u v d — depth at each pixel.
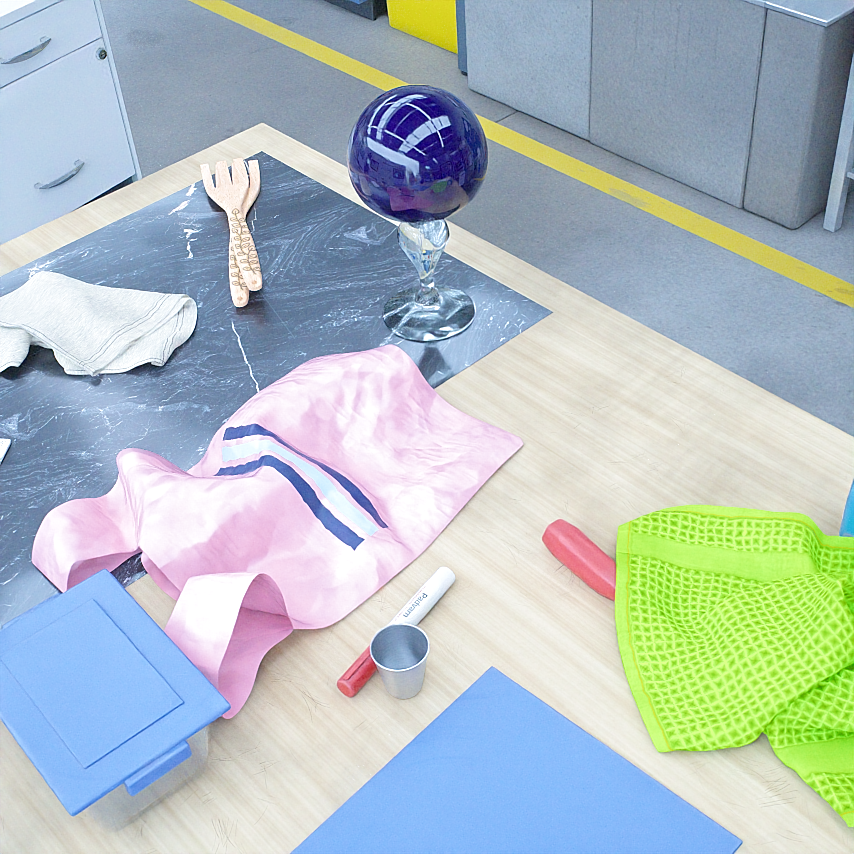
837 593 0.911
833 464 1.114
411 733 0.932
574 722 0.930
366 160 1.147
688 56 2.768
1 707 0.879
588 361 1.244
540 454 1.148
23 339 1.293
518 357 1.255
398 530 1.084
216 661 0.919
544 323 1.294
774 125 2.685
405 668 0.971
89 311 1.312
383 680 0.942
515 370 1.240
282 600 0.972
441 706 0.948
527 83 3.208
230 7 3.921
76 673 0.895
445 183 1.143
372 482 1.130
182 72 3.598
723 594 1.008
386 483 1.126
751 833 0.854
